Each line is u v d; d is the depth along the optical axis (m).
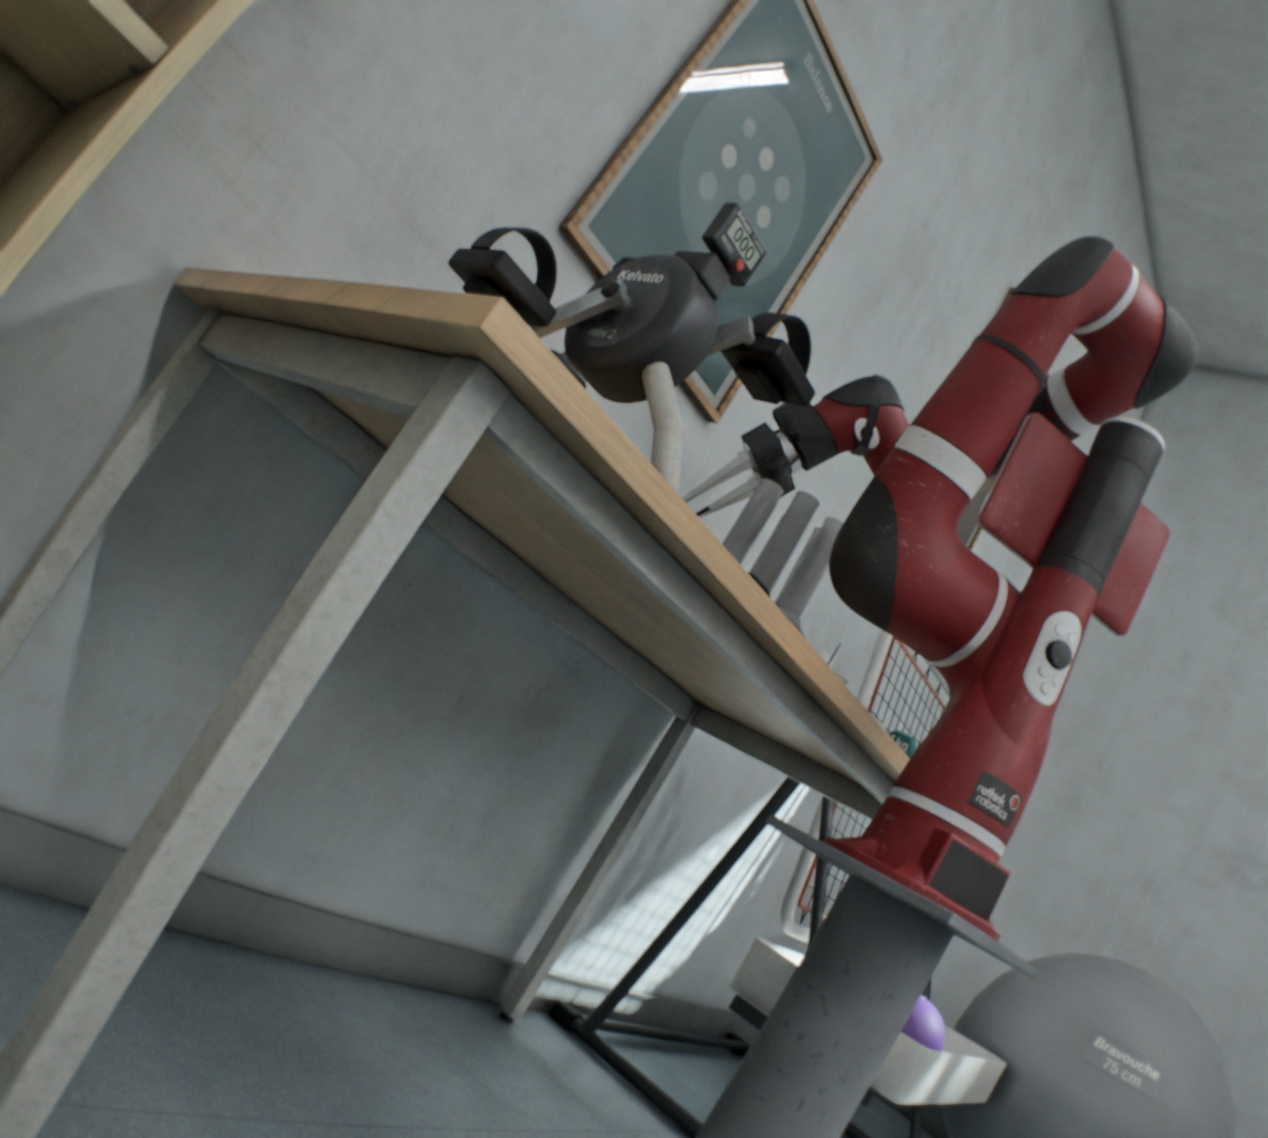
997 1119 2.015
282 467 1.128
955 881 0.863
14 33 0.700
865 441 1.305
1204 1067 1.951
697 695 1.670
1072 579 0.966
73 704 1.015
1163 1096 1.881
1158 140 2.726
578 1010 1.913
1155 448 1.006
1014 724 0.918
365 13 1.020
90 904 1.079
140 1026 0.910
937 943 0.874
